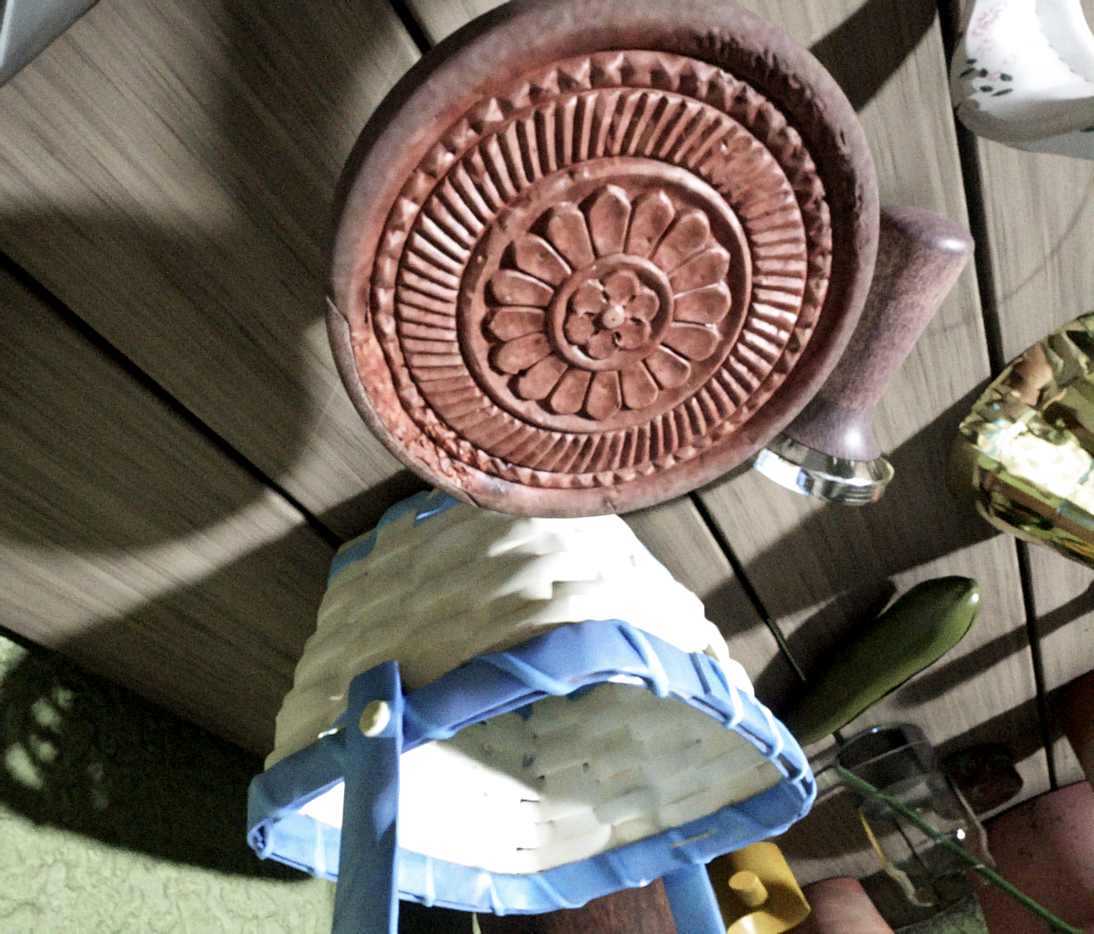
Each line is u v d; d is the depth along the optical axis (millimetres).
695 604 324
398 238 147
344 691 243
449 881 316
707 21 130
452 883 317
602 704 375
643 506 205
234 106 210
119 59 198
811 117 145
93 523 293
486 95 134
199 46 199
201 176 220
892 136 249
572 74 133
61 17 137
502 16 128
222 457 284
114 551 304
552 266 157
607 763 360
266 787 229
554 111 138
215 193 224
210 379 263
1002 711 545
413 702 213
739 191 153
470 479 189
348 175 139
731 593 395
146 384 262
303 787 220
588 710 377
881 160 254
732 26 131
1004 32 200
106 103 204
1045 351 316
